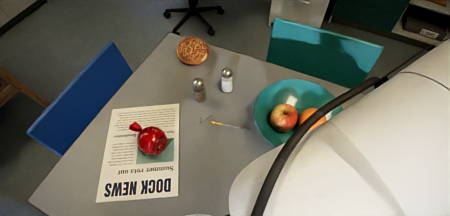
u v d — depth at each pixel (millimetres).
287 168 125
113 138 680
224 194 598
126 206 583
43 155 1445
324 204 109
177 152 656
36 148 1471
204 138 683
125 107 742
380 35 2023
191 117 720
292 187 118
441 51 118
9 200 1294
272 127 693
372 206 102
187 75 810
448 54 113
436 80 108
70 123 735
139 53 1917
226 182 614
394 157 103
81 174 627
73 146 671
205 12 2200
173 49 880
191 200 591
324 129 133
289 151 125
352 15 1949
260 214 115
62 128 714
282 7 1874
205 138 682
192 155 655
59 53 1938
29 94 1418
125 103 751
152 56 861
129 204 586
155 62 845
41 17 2225
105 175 622
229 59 849
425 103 105
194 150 663
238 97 759
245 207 130
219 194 598
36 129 641
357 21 1970
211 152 659
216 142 675
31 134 631
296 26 857
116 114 724
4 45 2018
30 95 1426
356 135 116
